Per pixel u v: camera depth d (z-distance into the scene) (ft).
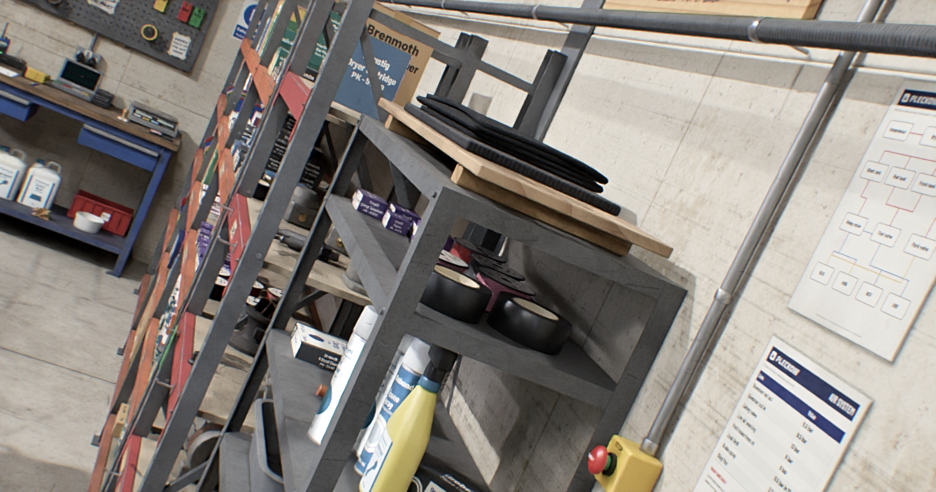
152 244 24.773
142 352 14.058
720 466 4.492
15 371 16.340
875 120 4.448
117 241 23.229
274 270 8.248
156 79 23.966
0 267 20.457
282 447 5.950
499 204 5.290
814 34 4.522
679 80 6.281
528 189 5.007
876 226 4.165
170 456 8.223
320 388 6.733
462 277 5.599
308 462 5.716
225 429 7.891
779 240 4.734
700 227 5.404
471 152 5.522
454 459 6.794
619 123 6.853
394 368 6.054
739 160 5.306
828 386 4.068
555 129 7.912
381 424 5.837
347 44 7.788
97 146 22.240
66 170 24.020
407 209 7.707
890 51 4.059
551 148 6.034
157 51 23.690
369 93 8.856
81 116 22.045
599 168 6.874
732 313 4.852
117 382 16.541
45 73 23.481
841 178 4.502
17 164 22.612
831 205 4.492
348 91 8.833
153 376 11.221
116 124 22.123
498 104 9.527
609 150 6.835
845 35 4.308
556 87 8.132
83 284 21.531
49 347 17.751
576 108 7.673
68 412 15.749
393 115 7.039
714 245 5.215
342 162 7.634
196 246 13.945
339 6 10.324
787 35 4.727
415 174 5.503
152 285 18.667
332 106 8.125
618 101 7.006
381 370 5.034
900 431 3.683
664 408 4.926
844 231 4.328
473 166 5.023
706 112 5.818
